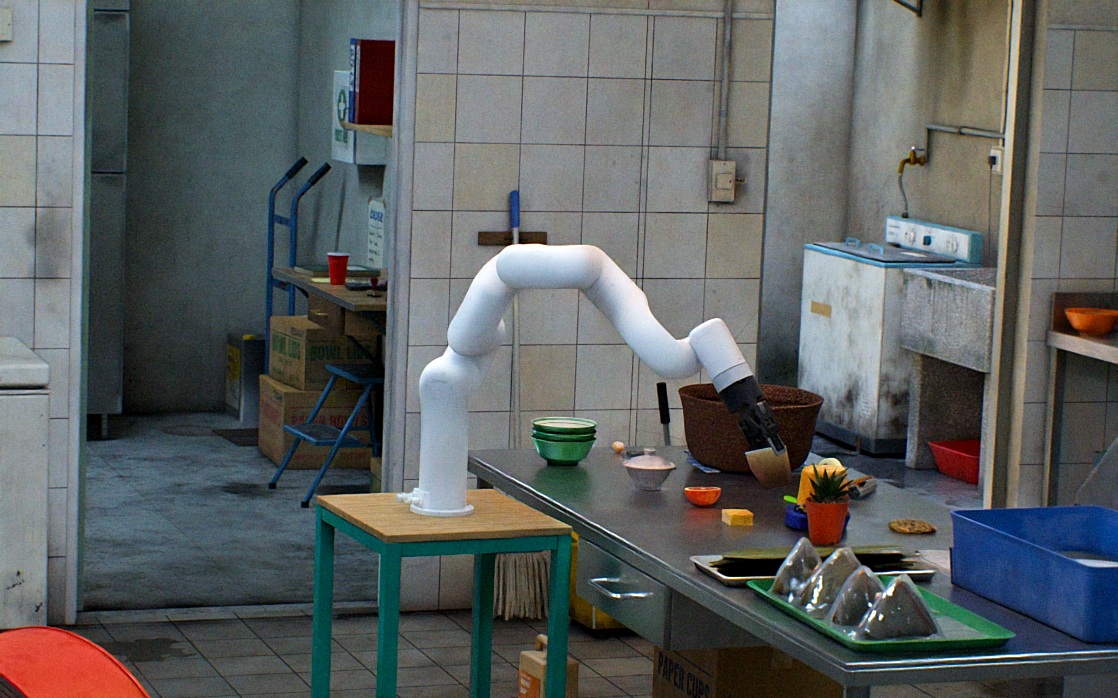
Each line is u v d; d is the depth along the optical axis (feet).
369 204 35.489
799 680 20.023
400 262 26.787
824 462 19.912
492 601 19.406
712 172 27.568
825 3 41.236
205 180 38.563
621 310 17.776
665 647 17.054
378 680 17.841
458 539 17.855
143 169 38.260
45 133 25.482
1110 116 29.062
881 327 36.928
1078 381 29.376
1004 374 29.375
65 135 25.544
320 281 32.673
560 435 20.066
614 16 27.123
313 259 38.105
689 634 17.087
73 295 25.799
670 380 27.849
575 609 26.607
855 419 37.656
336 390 34.825
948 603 15.854
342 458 34.910
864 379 37.389
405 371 26.956
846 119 41.607
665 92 27.405
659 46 27.318
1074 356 29.319
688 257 27.729
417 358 26.950
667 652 20.784
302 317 35.636
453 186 26.827
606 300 17.824
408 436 27.030
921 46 39.479
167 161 38.353
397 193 26.847
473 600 20.786
